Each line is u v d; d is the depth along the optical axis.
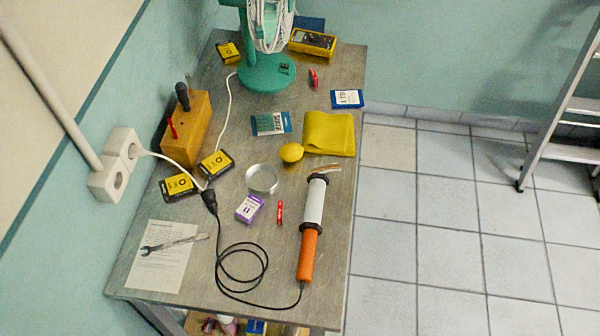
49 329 0.800
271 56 1.394
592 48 1.692
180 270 1.013
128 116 0.991
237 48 1.458
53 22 0.698
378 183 2.177
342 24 1.985
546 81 2.084
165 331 1.325
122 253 1.034
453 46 1.996
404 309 1.822
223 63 1.415
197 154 1.197
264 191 1.141
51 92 0.686
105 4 0.838
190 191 1.127
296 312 0.965
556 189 2.182
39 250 0.740
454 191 2.161
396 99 2.328
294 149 1.158
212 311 0.971
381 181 2.184
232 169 1.179
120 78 0.932
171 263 1.022
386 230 2.029
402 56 2.086
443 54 2.041
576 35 1.858
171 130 1.083
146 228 1.072
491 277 1.911
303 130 1.243
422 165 2.247
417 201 2.123
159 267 1.016
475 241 2.008
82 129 0.818
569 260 1.965
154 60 1.087
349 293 1.855
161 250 1.040
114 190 0.891
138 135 1.054
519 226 2.058
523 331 1.782
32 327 0.750
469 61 2.053
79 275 0.876
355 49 1.469
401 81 2.218
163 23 1.110
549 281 1.906
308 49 1.432
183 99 1.116
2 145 0.626
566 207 2.123
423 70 2.138
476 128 2.398
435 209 2.099
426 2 1.833
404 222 2.055
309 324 0.951
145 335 1.275
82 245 0.872
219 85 1.358
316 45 1.425
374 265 1.930
